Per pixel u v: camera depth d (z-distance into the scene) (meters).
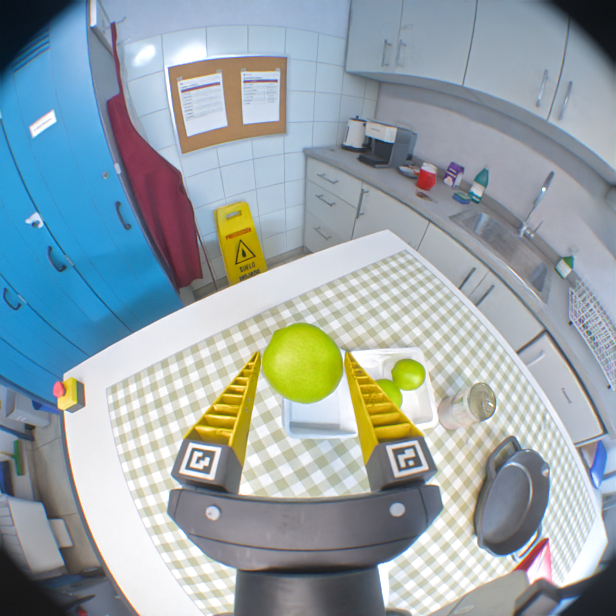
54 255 0.353
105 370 0.381
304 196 1.420
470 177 0.868
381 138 0.816
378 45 0.508
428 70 0.463
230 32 0.374
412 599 0.126
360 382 0.147
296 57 0.615
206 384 0.401
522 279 0.500
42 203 0.236
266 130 0.907
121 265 0.572
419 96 0.787
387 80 0.803
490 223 0.789
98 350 0.697
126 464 0.267
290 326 0.175
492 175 0.748
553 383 0.436
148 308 0.770
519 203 0.692
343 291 0.565
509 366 0.441
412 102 0.850
